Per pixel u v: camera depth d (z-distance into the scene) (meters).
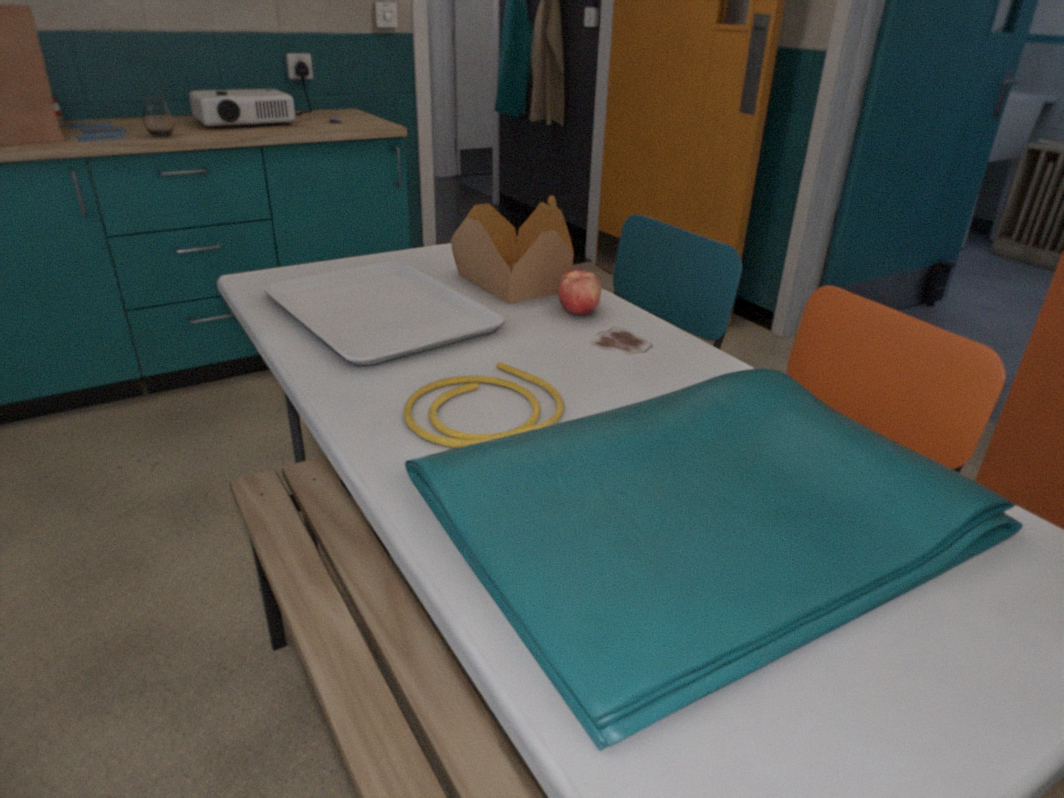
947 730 0.616
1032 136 4.473
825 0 2.691
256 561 1.483
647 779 0.569
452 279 1.563
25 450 2.263
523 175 4.764
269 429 2.413
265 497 1.431
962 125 3.159
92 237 2.240
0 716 1.441
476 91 5.678
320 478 1.492
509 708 0.630
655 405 1.036
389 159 2.622
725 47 2.896
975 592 0.764
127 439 2.335
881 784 0.571
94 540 1.905
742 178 2.975
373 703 1.022
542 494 0.854
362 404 1.076
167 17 2.532
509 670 0.657
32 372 2.310
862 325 1.277
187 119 2.601
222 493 2.099
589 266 3.998
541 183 4.603
